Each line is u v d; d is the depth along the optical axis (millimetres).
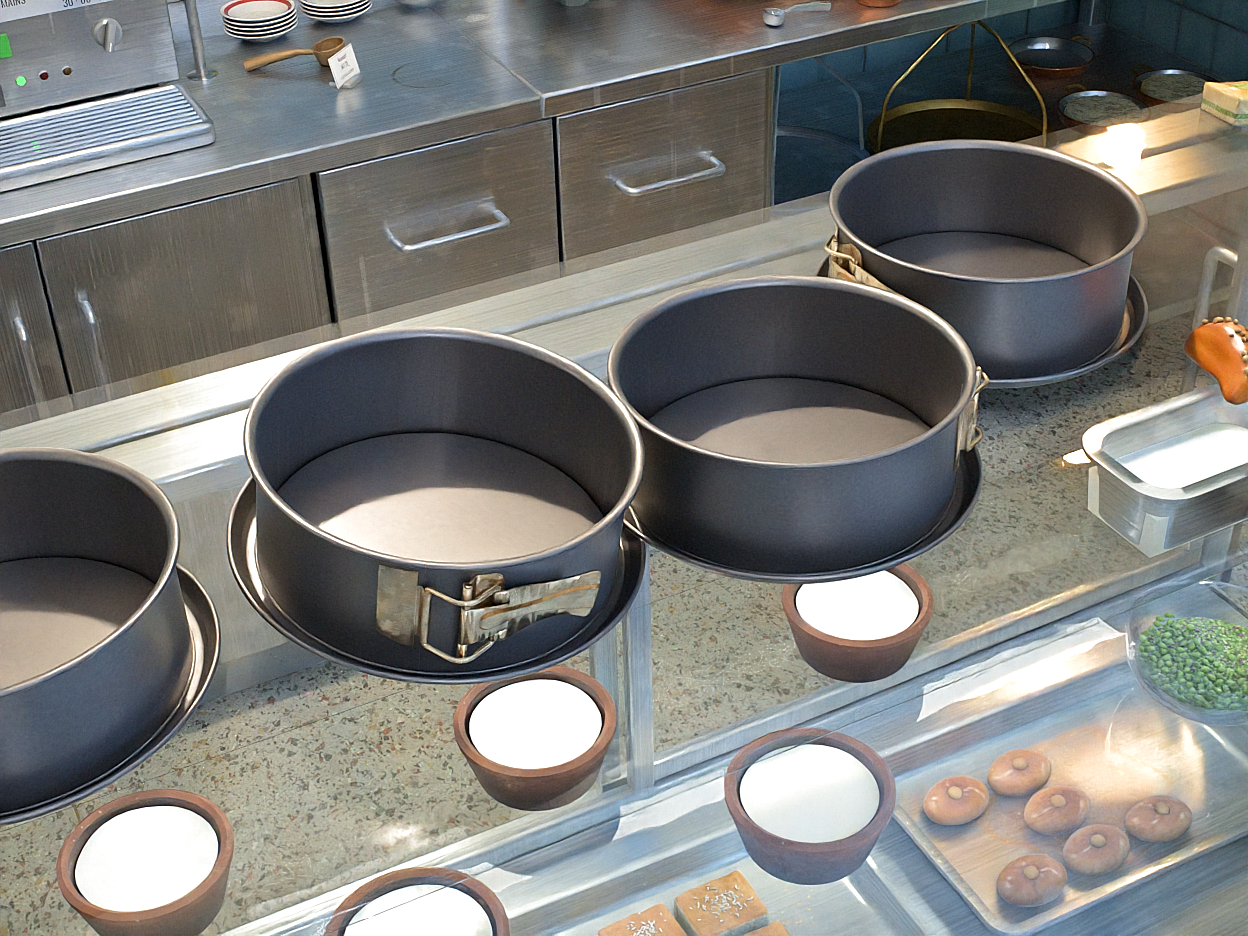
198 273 2181
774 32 2444
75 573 873
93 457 845
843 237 1042
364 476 898
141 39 2227
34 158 2092
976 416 921
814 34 2436
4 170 2064
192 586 862
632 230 2468
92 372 2181
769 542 856
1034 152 1112
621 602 853
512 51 2408
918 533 882
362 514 873
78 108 2217
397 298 2340
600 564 820
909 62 3330
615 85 2321
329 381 885
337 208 2227
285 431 870
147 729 778
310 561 782
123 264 2126
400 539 862
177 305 2190
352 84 2313
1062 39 3353
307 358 865
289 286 2252
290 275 2245
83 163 2105
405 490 893
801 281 975
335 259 2264
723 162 2482
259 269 2219
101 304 2139
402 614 776
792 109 3156
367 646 794
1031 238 1144
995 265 1116
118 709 756
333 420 903
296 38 2475
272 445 859
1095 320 1012
